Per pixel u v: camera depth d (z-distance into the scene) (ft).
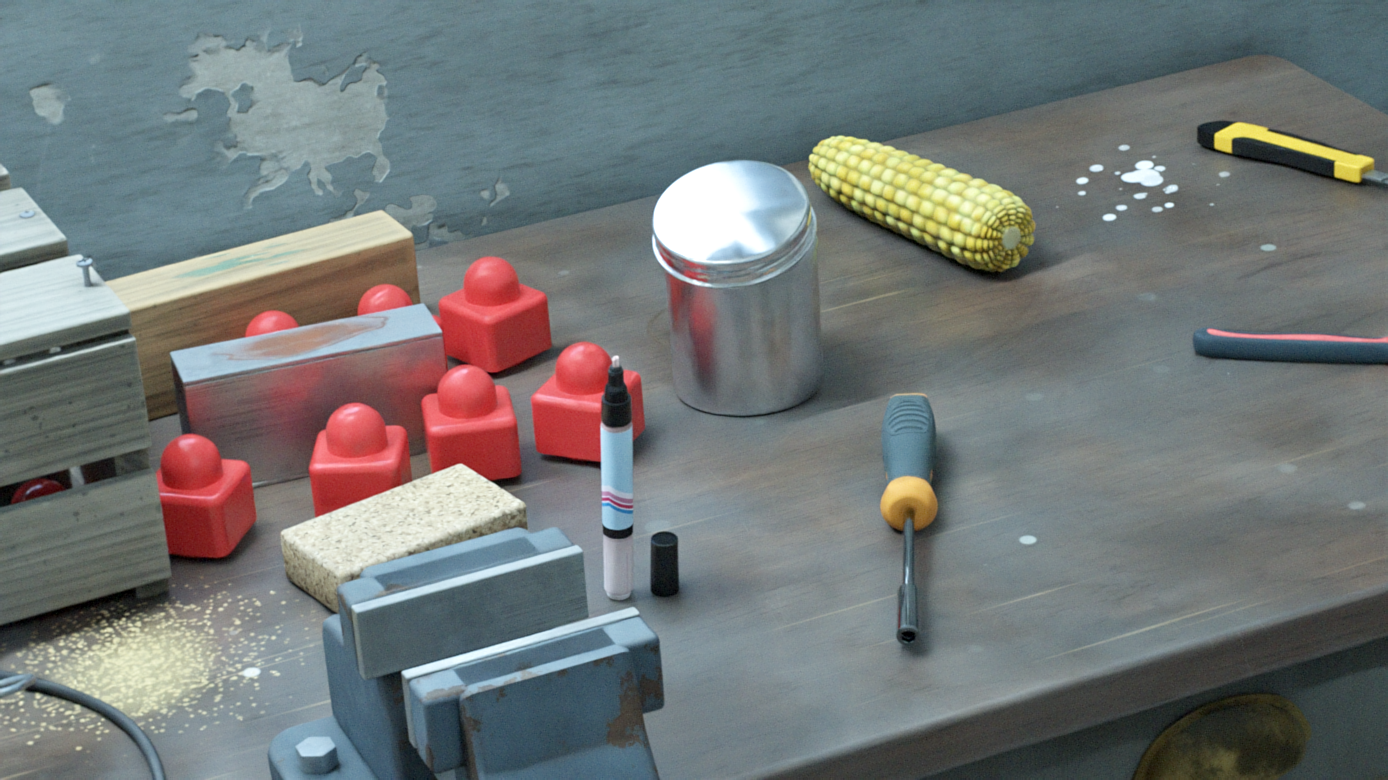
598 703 4.713
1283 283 6.632
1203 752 5.680
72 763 5.369
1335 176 7.038
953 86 7.426
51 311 5.603
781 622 5.612
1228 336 6.343
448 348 6.541
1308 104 7.424
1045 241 6.878
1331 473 5.941
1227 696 5.732
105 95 6.650
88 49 6.601
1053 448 6.090
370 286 6.533
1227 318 6.511
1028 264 6.786
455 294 6.529
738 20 7.151
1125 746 5.683
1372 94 7.894
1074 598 5.619
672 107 7.166
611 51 7.058
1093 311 6.577
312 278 6.469
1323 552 5.700
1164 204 7.002
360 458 5.949
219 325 6.413
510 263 6.953
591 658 4.707
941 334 6.531
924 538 5.830
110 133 6.684
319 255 6.474
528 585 4.963
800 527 5.893
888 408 6.057
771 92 7.248
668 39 7.101
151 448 6.321
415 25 6.859
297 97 6.814
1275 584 5.617
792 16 7.200
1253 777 5.701
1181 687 5.489
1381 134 7.251
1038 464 6.040
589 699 4.707
